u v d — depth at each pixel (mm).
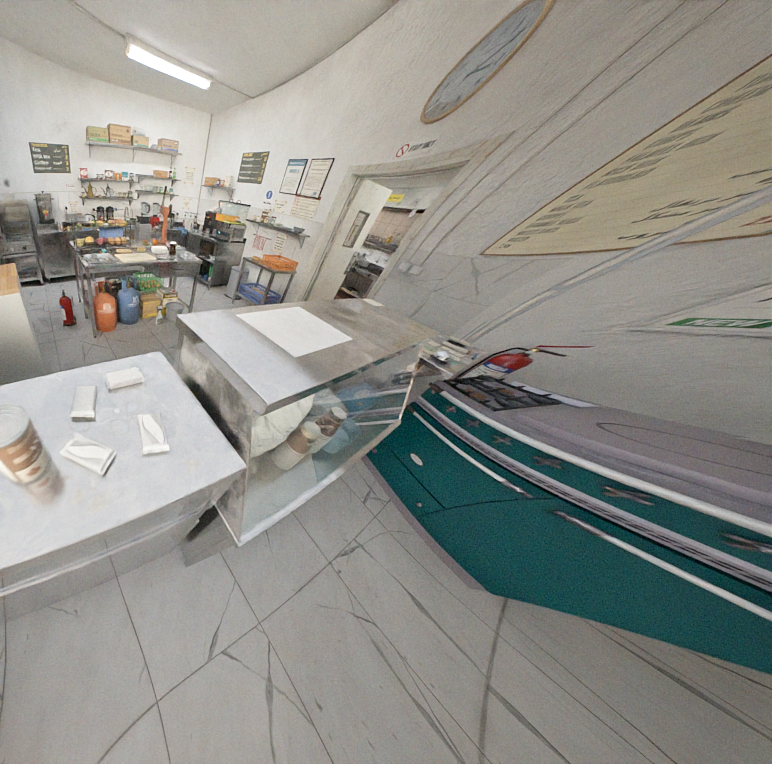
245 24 1808
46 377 508
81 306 3349
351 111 1952
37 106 2610
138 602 1036
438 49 1594
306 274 2966
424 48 1634
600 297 1326
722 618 781
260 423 590
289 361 473
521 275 1451
